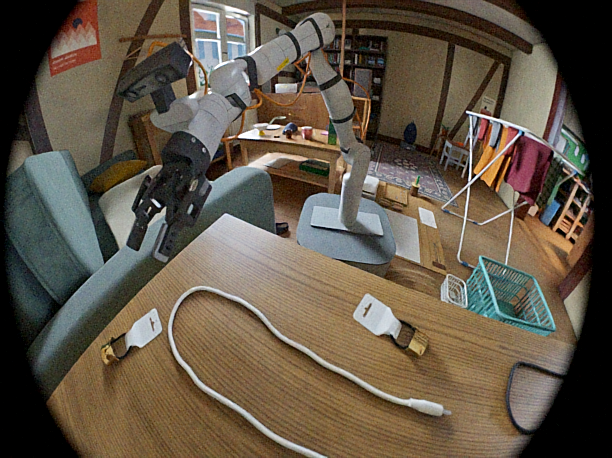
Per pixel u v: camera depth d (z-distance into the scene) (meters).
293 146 1.415
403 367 0.138
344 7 1.685
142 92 0.146
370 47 2.475
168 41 1.169
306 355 0.156
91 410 0.070
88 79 0.664
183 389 0.121
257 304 0.197
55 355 0.096
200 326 0.171
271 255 0.254
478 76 1.797
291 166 1.777
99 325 0.174
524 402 0.062
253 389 0.131
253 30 2.071
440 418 0.094
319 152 1.335
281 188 1.746
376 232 0.769
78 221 0.300
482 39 1.391
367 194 1.592
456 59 1.890
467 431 0.076
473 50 1.609
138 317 0.166
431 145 2.977
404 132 3.057
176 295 0.197
